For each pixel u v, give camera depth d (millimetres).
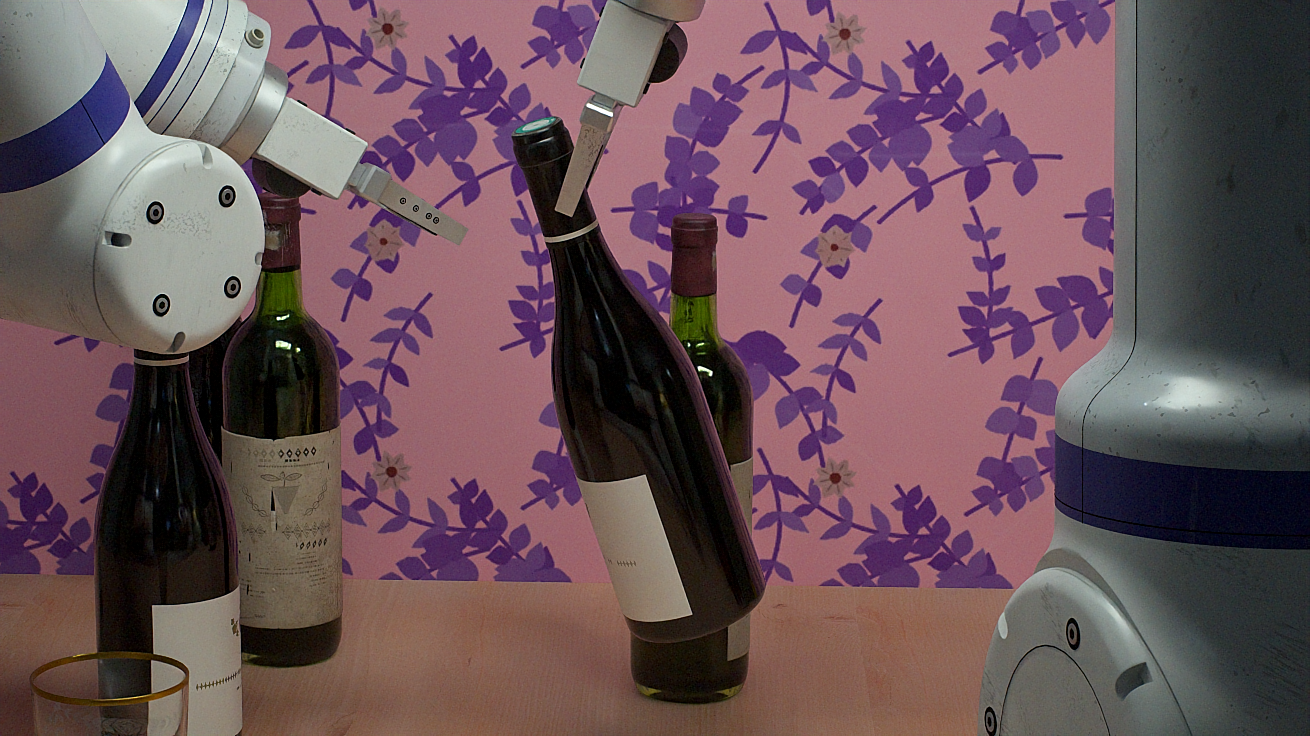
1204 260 1073
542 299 2205
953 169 2180
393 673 2045
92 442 2233
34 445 2235
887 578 2243
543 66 2171
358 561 2248
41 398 2227
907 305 2201
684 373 1780
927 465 2225
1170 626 1073
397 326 2211
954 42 2162
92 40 1469
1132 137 1095
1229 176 1065
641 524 1782
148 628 1830
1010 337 2204
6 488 2242
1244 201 1063
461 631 2134
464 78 2174
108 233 1458
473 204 2192
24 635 2115
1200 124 1068
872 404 2216
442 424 2226
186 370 1835
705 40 2165
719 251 2196
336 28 2168
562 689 2017
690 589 1793
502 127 2180
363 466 2233
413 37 2168
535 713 1971
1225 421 1059
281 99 1676
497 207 2192
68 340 2218
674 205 2189
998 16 2157
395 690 2012
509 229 2195
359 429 2228
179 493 1822
